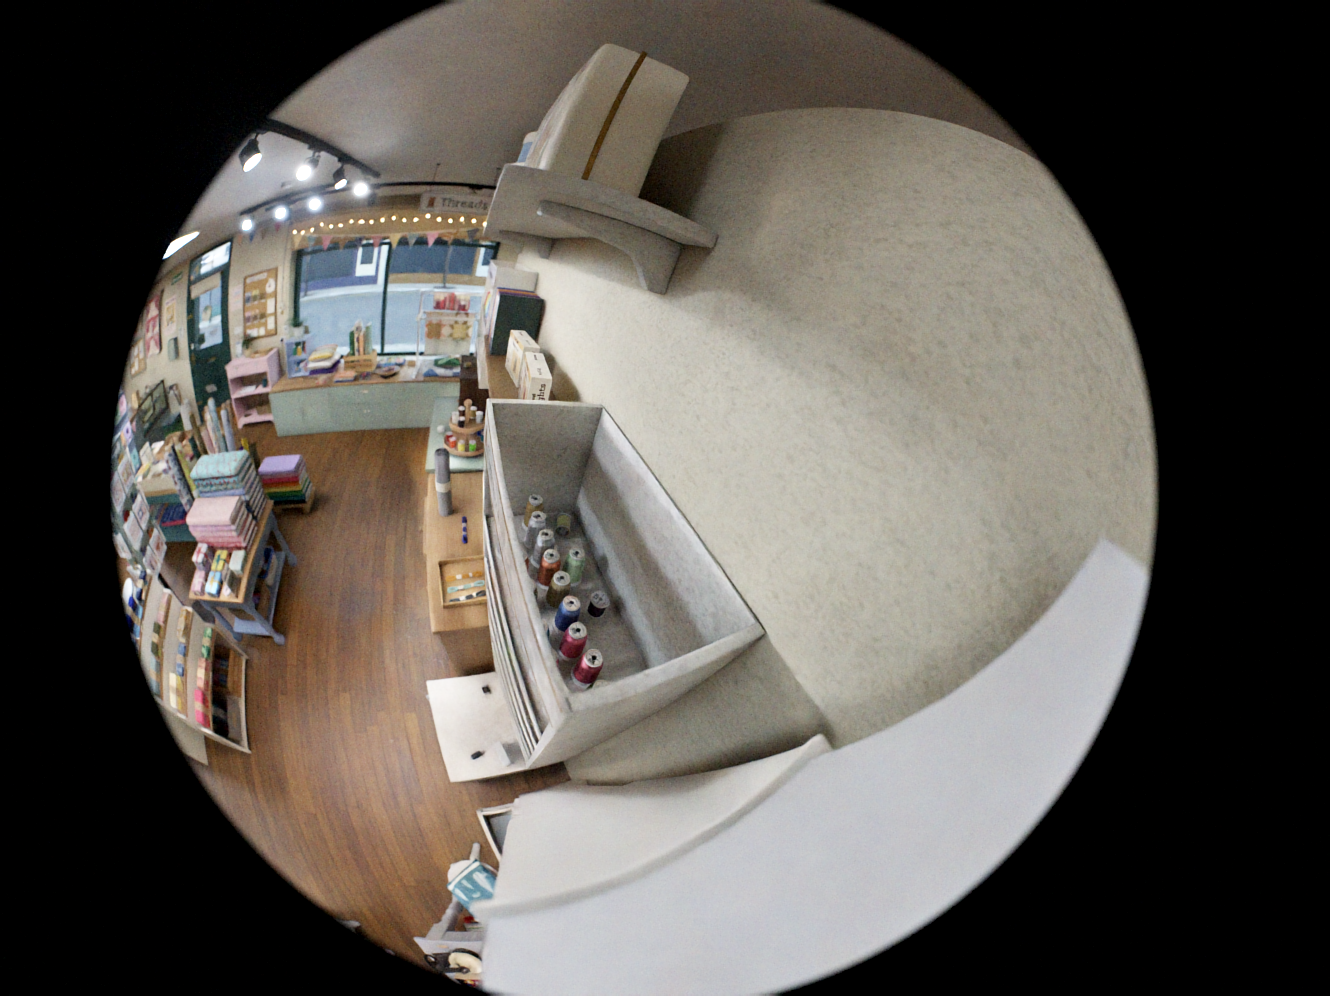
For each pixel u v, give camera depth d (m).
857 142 0.122
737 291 0.301
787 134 0.178
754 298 0.283
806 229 0.211
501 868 0.091
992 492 0.119
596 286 0.607
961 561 0.139
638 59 0.128
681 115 0.459
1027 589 0.088
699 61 0.201
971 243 0.087
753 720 0.301
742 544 0.326
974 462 0.131
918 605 0.166
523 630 0.281
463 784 0.985
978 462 0.128
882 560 0.196
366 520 1.938
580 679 0.421
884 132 0.091
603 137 0.217
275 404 1.832
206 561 0.542
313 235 1.325
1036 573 0.083
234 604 0.643
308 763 0.579
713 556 0.364
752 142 0.221
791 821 0.073
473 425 1.549
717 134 0.259
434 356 3.218
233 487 0.758
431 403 2.912
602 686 0.210
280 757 0.467
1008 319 0.085
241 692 0.517
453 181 1.430
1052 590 0.068
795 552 0.269
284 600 1.161
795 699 0.256
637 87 0.167
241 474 0.791
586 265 0.655
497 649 0.827
